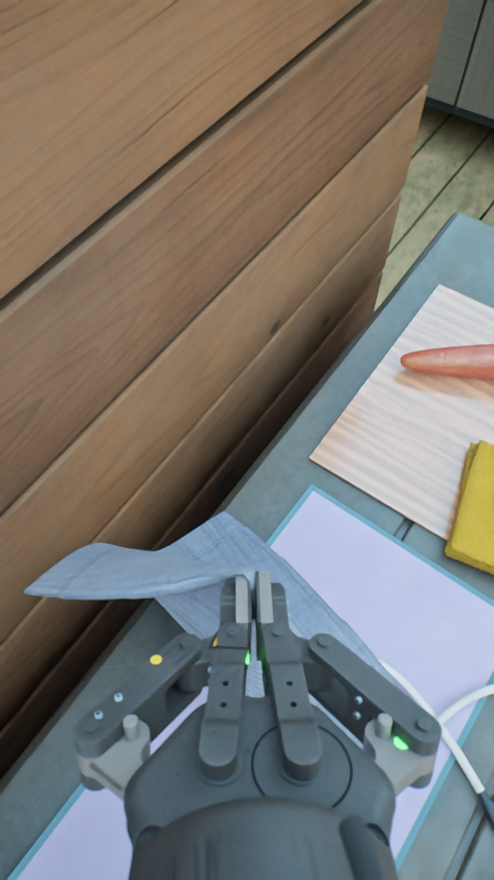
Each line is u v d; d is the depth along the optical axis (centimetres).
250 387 69.1
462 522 49.8
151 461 56.9
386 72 56.0
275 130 45.0
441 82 161.4
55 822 41.7
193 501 73.4
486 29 145.7
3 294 31.2
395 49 55.1
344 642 46.3
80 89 28.6
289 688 20.2
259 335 63.3
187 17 32.0
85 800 42.3
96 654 72.1
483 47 149.0
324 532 52.0
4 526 42.0
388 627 47.8
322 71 46.3
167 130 35.2
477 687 45.4
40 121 27.7
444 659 46.5
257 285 56.5
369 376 60.7
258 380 70.2
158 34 30.9
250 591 25.8
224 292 51.9
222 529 52.4
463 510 50.4
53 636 58.8
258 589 25.9
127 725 19.4
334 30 45.6
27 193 29.2
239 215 47.0
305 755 17.6
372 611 48.5
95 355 40.6
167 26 31.1
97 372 41.8
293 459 56.1
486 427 56.8
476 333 62.7
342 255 72.2
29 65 25.8
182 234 41.8
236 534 52.1
